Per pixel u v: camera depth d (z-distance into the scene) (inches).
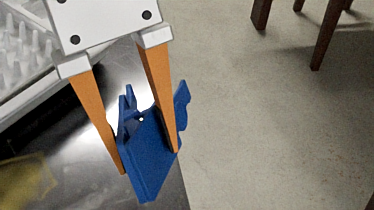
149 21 13.13
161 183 14.55
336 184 68.35
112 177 25.53
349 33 93.72
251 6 97.29
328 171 69.82
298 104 78.83
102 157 26.37
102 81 30.47
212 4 96.61
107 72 31.09
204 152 70.22
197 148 70.62
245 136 73.04
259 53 87.09
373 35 93.94
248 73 83.05
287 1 99.68
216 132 73.08
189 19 92.44
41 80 26.17
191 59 84.32
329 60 87.43
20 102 24.91
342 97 80.91
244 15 94.91
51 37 29.78
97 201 24.46
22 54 28.80
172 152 14.79
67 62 13.19
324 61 87.10
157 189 14.29
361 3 101.52
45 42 30.20
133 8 12.97
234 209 64.04
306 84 82.38
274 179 67.99
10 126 27.34
